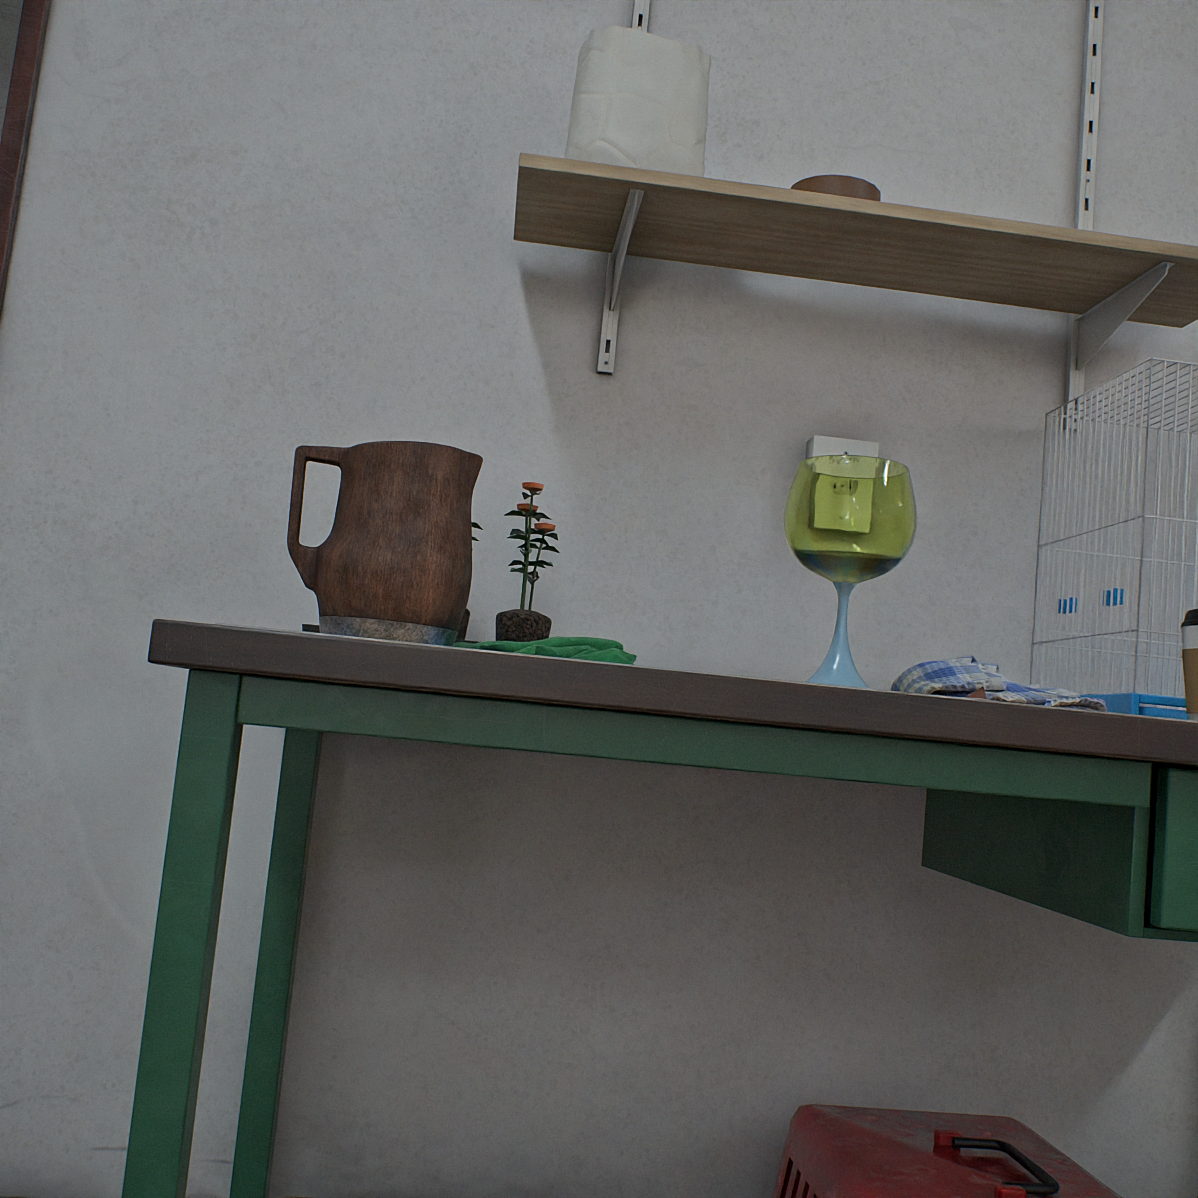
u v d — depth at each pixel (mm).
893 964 1436
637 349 1477
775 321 1497
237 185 1448
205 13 1464
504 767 1414
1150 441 1530
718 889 1424
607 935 1407
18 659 1372
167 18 1459
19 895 1348
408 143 1473
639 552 1453
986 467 1505
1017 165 1548
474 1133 1371
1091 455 1520
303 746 1318
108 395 1410
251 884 1374
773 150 1518
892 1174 1099
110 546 1394
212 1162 1341
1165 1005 1463
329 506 1423
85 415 1405
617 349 1474
